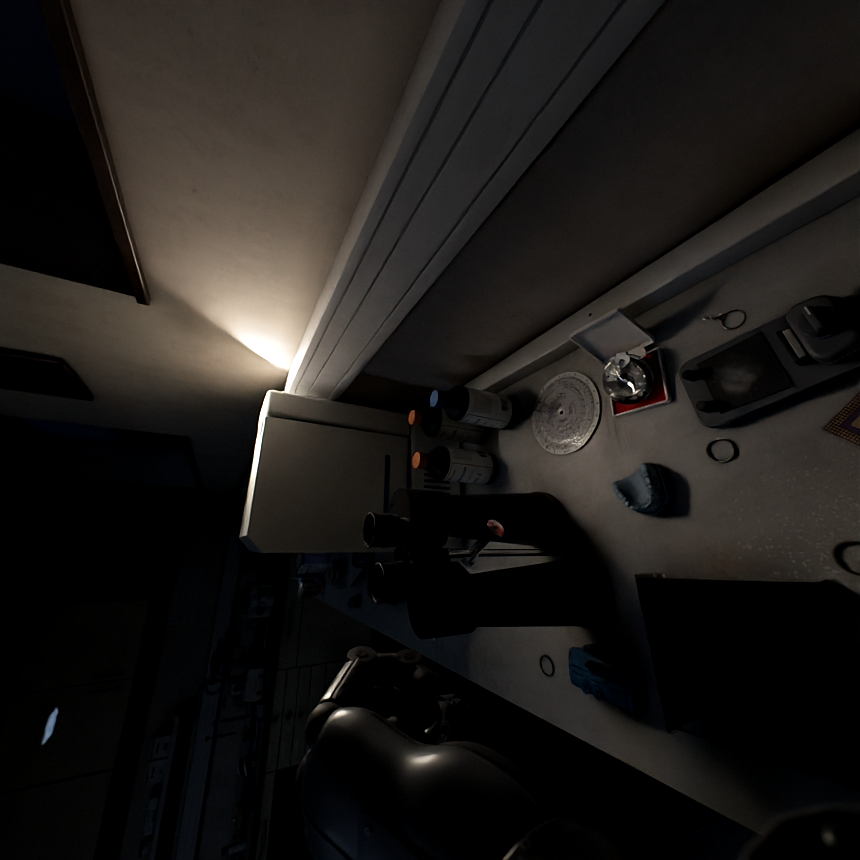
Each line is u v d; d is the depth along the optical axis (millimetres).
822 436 363
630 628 497
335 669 2817
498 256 510
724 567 416
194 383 908
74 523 2815
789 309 401
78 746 2294
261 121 347
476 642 771
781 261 414
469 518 548
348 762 141
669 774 432
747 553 400
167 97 329
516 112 287
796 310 358
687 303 498
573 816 1366
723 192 417
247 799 2594
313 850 148
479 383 840
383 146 361
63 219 575
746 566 399
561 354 669
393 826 123
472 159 322
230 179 402
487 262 520
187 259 515
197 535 3165
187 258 513
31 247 545
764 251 429
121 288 586
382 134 358
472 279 554
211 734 2798
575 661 531
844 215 374
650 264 512
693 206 435
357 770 138
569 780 1402
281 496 691
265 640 2958
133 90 324
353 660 203
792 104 334
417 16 278
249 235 475
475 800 116
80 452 2264
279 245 491
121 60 304
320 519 713
